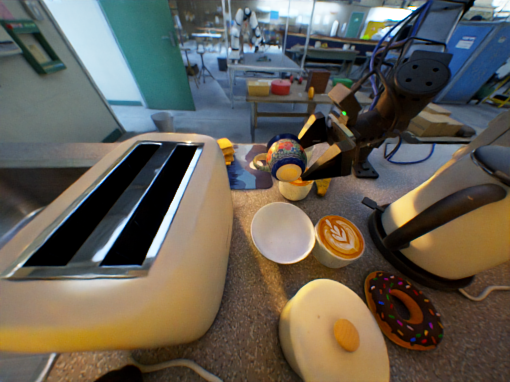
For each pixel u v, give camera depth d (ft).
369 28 37.671
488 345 0.774
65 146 1.699
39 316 0.321
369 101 5.045
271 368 0.685
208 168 0.663
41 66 4.280
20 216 1.646
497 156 0.663
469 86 12.067
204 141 0.805
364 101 5.018
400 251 0.975
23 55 4.087
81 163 1.515
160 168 0.642
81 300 0.341
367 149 1.591
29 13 4.190
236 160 1.676
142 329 0.347
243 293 0.868
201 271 0.499
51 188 1.636
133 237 0.499
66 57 5.070
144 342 0.378
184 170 0.852
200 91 12.043
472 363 0.728
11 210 1.589
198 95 11.405
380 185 1.535
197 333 0.615
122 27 6.766
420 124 7.711
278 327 0.771
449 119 7.950
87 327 0.315
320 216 1.247
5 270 0.369
